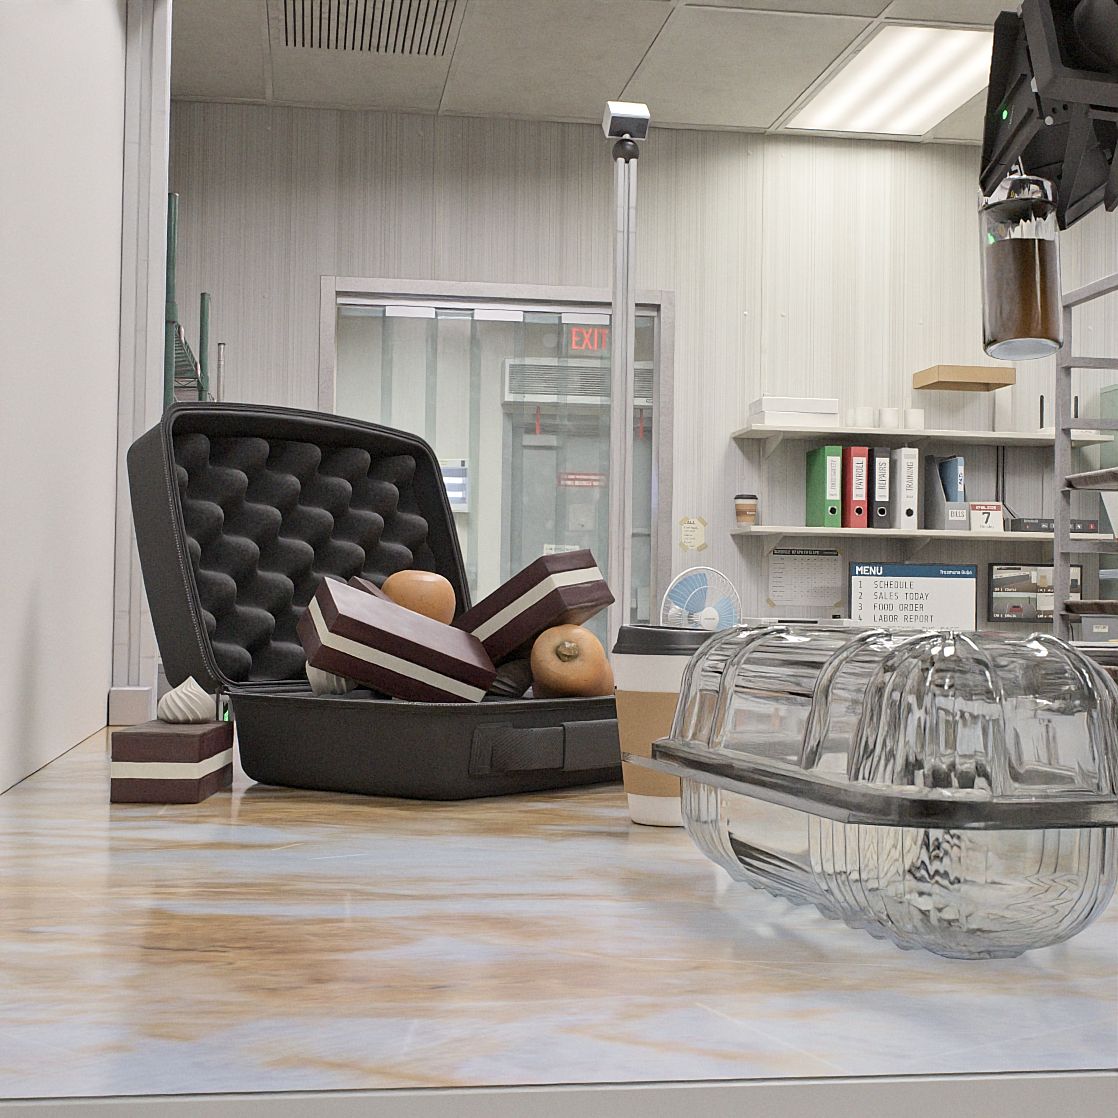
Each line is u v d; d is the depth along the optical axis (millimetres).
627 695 935
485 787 1052
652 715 926
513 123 6296
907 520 6183
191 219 6121
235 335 6135
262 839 860
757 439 6403
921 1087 442
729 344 6396
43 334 1174
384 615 1105
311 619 1104
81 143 1355
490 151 6282
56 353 1238
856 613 6264
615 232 1737
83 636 1428
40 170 1146
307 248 6178
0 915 643
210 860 788
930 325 6510
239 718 1122
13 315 1050
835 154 6471
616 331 1728
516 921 647
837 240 6465
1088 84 973
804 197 6450
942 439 6337
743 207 6415
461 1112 424
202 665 1142
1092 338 6603
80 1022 482
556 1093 428
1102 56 979
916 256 6508
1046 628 6551
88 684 1469
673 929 636
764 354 6412
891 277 6492
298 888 714
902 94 5917
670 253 6371
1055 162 1154
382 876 749
